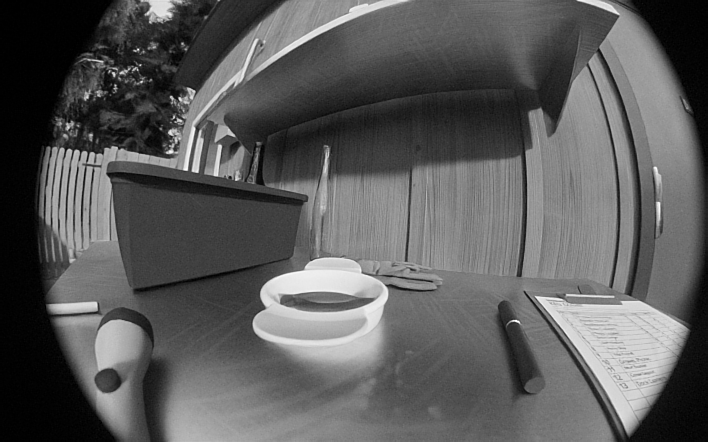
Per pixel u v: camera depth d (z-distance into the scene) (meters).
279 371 0.093
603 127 0.233
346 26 0.225
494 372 0.093
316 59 0.303
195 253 0.196
